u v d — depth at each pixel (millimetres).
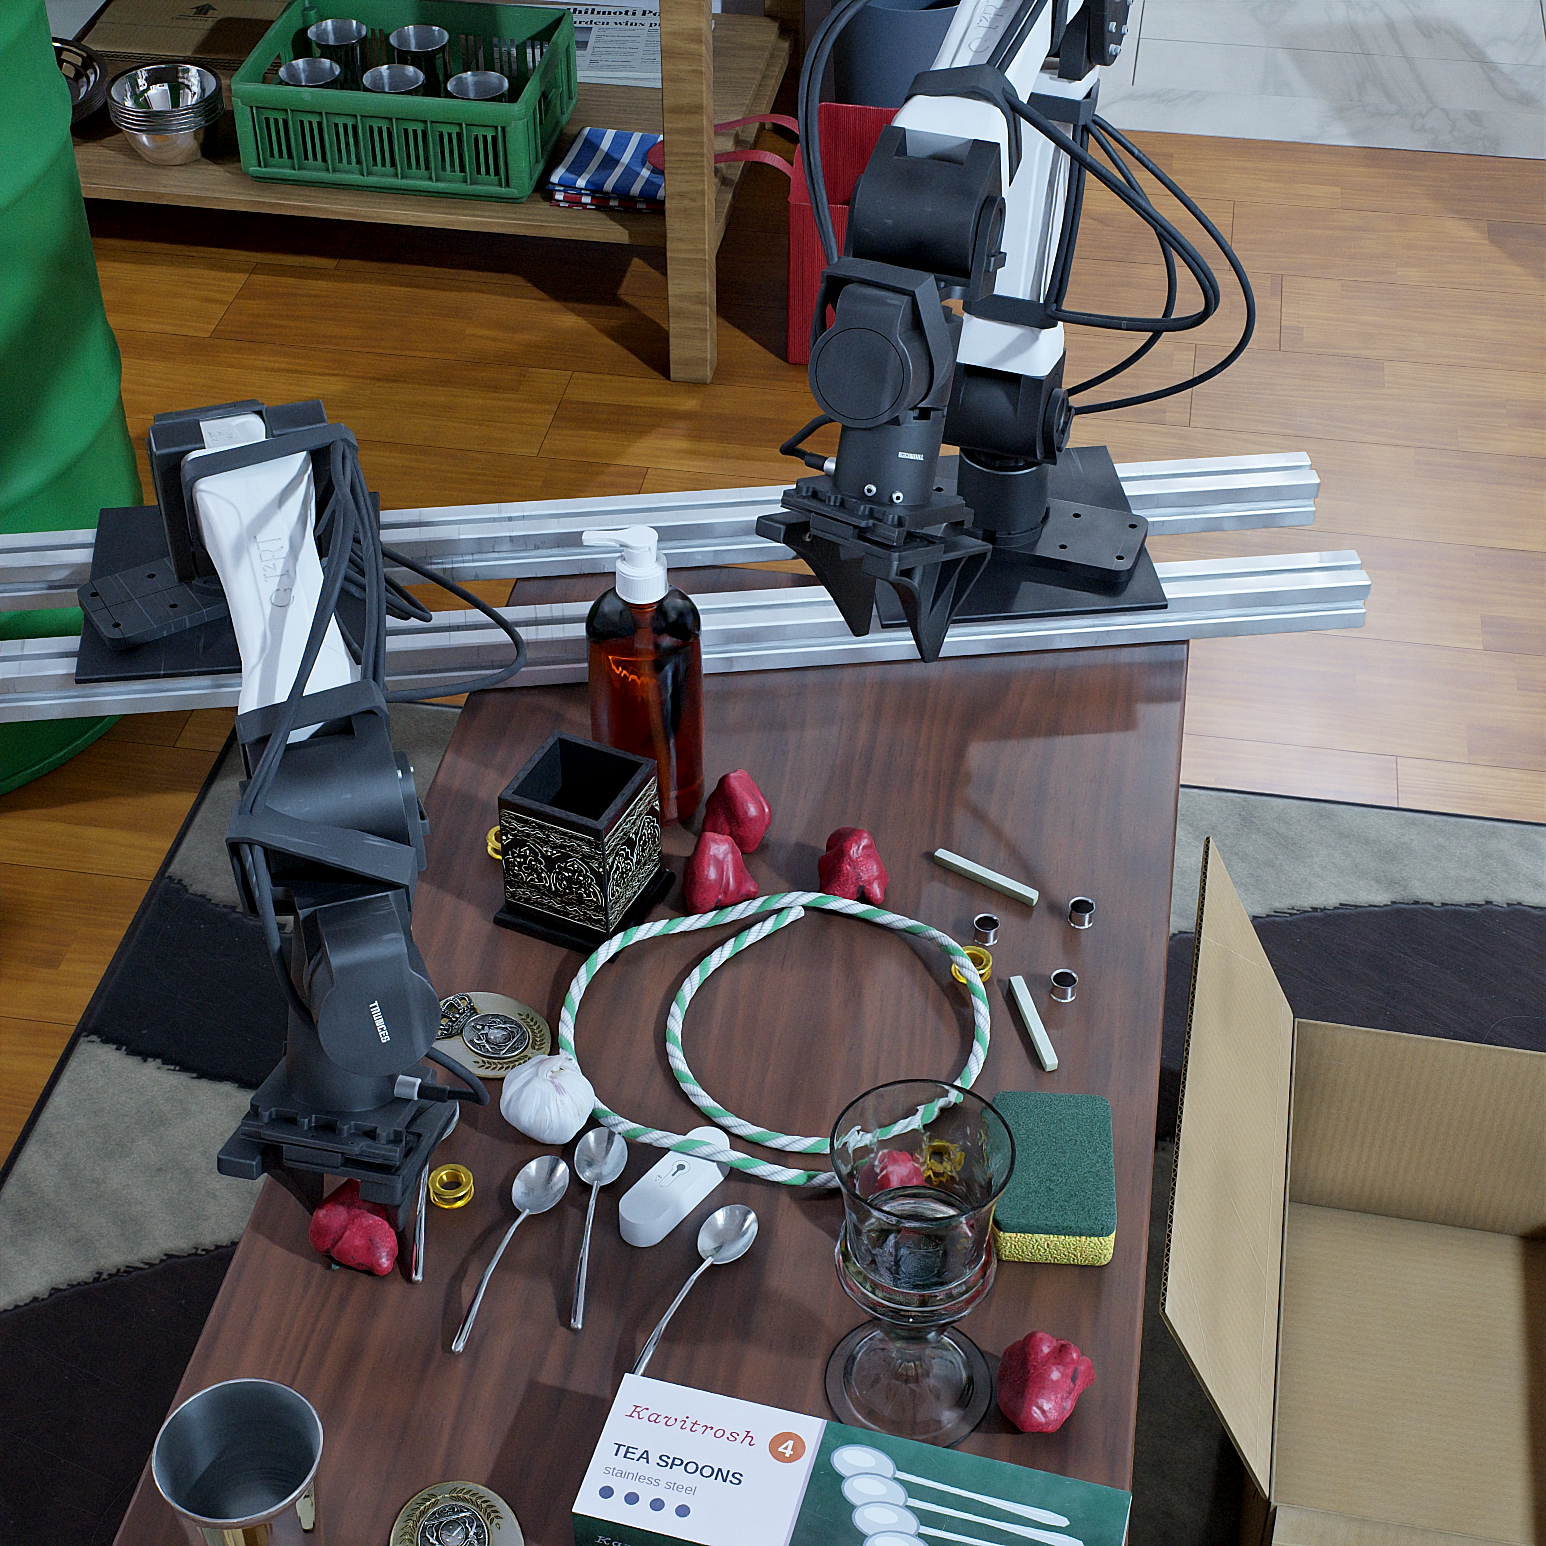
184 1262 2034
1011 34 1401
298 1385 1282
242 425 1558
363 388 3056
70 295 2340
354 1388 1281
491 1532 1215
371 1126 1235
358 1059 1165
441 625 1703
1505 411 3018
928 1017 1479
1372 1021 2239
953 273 1376
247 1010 2249
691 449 2955
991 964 1499
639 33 3388
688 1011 1483
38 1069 2205
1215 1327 1600
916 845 1594
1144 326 1541
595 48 3352
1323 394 3047
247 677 1224
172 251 3312
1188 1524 1851
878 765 1653
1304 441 2969
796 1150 1395
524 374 3081
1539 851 2410
